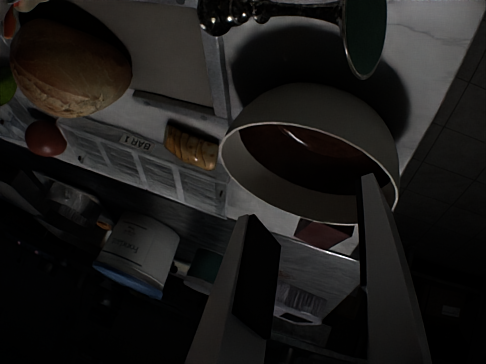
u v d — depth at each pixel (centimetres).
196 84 40.0
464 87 131.0
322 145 40.4
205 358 8.8
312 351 235.8
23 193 104.0
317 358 239.3
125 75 38.4
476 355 231.4
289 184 42.9
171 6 31.0
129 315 318.9
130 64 40.5
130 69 39.3
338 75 32.0
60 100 35.8
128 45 37.7
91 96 36.5
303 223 50.8
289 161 42.8
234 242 11.2
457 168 174.2
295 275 89.1
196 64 37.1
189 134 48.6
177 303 253.6
